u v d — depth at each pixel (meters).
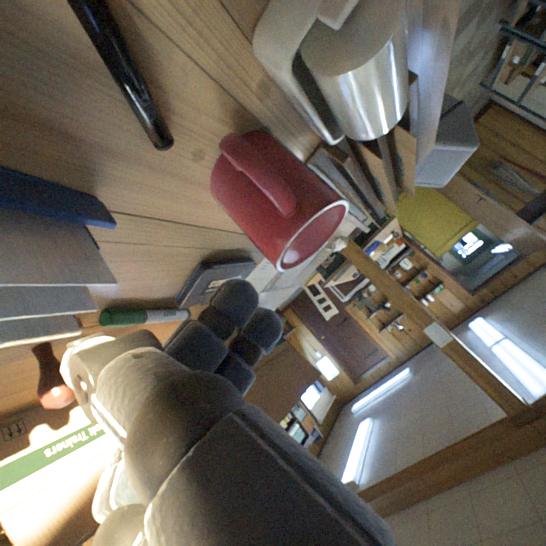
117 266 0.240
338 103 0.181
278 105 0.220
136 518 0.053
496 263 6.110
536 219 3.761
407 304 1.859
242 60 0.172
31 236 0.130
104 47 0.116
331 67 0.151
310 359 5.710
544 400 1.618
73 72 0.125
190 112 0.176
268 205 0.198
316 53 0.155
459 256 7.407
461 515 1.536
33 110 0.125
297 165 0.207
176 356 0.086
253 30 0.163
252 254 0.411
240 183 0.209
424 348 4.636
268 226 0.200
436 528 1.582
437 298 4.544
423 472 1.857
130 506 0.055
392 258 4.541
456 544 1.417
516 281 4.036
